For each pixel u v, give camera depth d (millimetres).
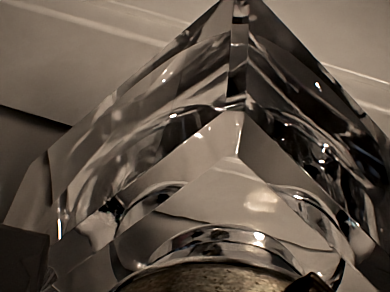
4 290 71
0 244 77
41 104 269
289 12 266
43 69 258
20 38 251
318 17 268
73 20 242
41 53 253
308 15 267
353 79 249
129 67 250
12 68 260
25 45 253
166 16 248
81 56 251
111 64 251
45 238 80
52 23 245
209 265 83
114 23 244
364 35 265
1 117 299
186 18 249
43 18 244
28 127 298
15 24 248
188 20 249
